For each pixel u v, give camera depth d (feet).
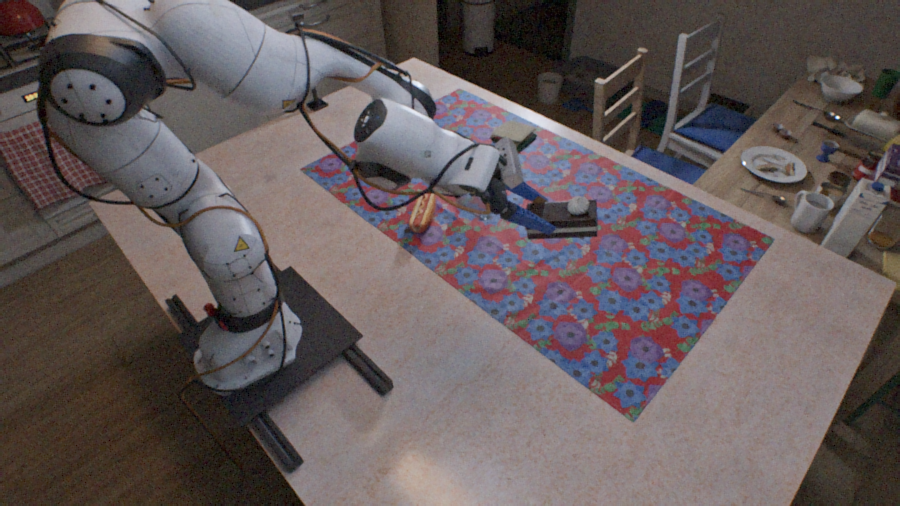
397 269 4.137
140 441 5.956
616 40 11.337
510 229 4.444
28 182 6.874
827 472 5.536
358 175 2.566
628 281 3.994
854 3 7.963
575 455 3.032
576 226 2.769
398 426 3.186
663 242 4.294
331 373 3.464
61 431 6.051
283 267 4.177
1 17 6.780
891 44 7.893
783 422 3.141
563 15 15.007
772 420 3.153
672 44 10.477
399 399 3.318
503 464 3.004
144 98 1.821
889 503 5.276
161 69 1.822
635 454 3.027
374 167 2.467
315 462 3.031
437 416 3.229
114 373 6.628
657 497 2.848
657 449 3.044
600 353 3.532
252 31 1.950
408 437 3.133
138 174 2.212
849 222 4.259
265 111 2.132
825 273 4.012
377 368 3.372
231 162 5.254
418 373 3.452
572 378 3.401
